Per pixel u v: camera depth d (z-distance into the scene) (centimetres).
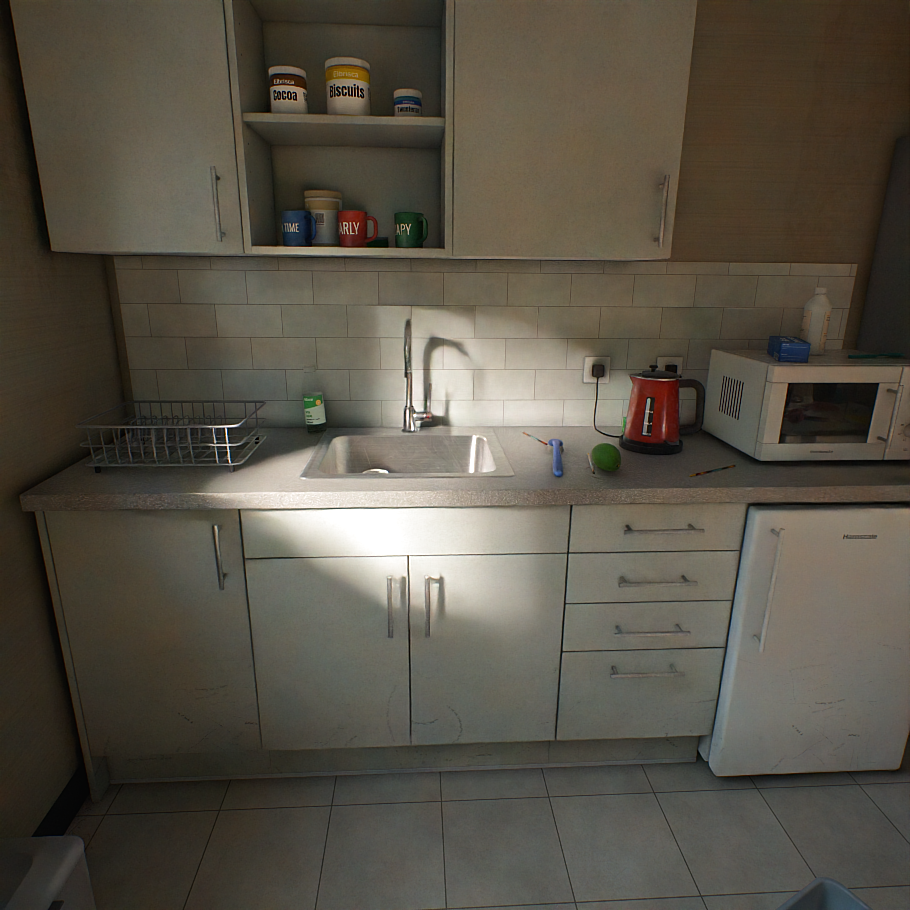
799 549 154.4
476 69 145.4
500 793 172.8
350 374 196.7
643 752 182.8
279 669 160.1
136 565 149.5
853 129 185.1
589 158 152.4
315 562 152.0
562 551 155.1
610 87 148.2
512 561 155.1
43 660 152.2
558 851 155.7
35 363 149.8
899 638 163.8
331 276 187.8
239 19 144.6
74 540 146.7
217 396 196.2
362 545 151.5
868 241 194.9
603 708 169.5
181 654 157.1
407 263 188.1
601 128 150.7
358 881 147.5
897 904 143.4
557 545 154.6
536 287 192.3
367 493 143.4
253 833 159.8
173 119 144.7
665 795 172.7
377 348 194.9
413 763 179.0
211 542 148.9
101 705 160.0
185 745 165.0
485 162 151.3
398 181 179.0
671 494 148.0
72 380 165.8
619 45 145.8
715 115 181.8
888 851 156.6
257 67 160.8
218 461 154.8
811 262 195.7
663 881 148.2
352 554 152.0
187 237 152.2
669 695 169.6
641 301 195.5
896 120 185.1
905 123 185.5
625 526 154.0
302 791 172.8
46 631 153.5
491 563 154.9
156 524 146.8
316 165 176.5
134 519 146.1
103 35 139.2
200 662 158.1
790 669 164.6
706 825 163.4
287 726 165.2
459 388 200.1
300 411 199.2
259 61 162.9
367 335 193.5
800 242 193.7
